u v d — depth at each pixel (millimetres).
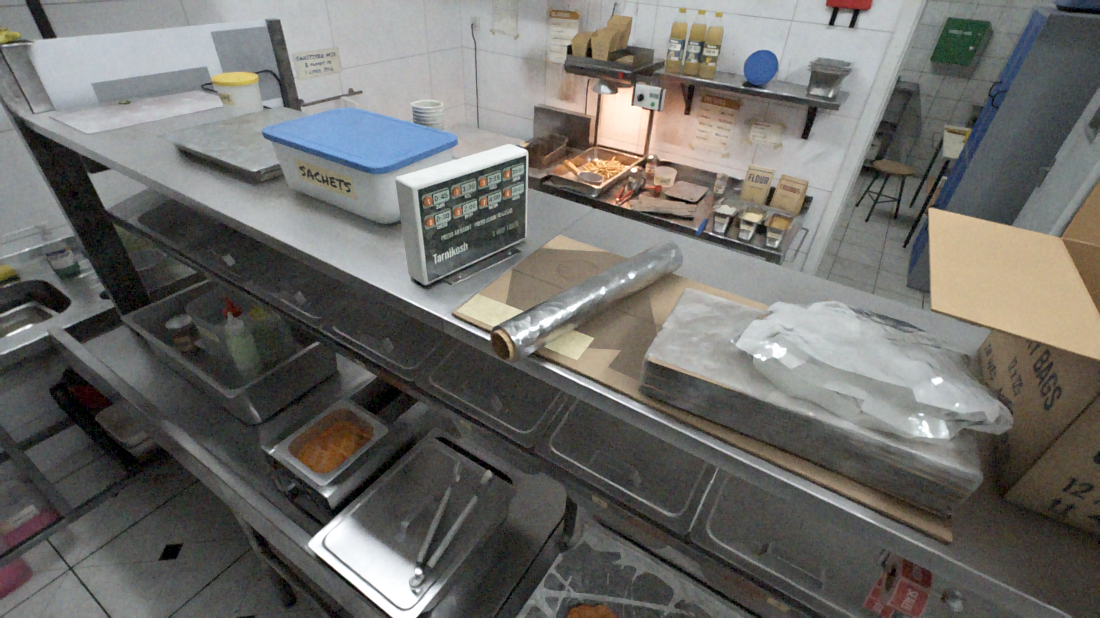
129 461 1962
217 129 1141
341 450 1136
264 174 994
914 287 3631
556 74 3035
